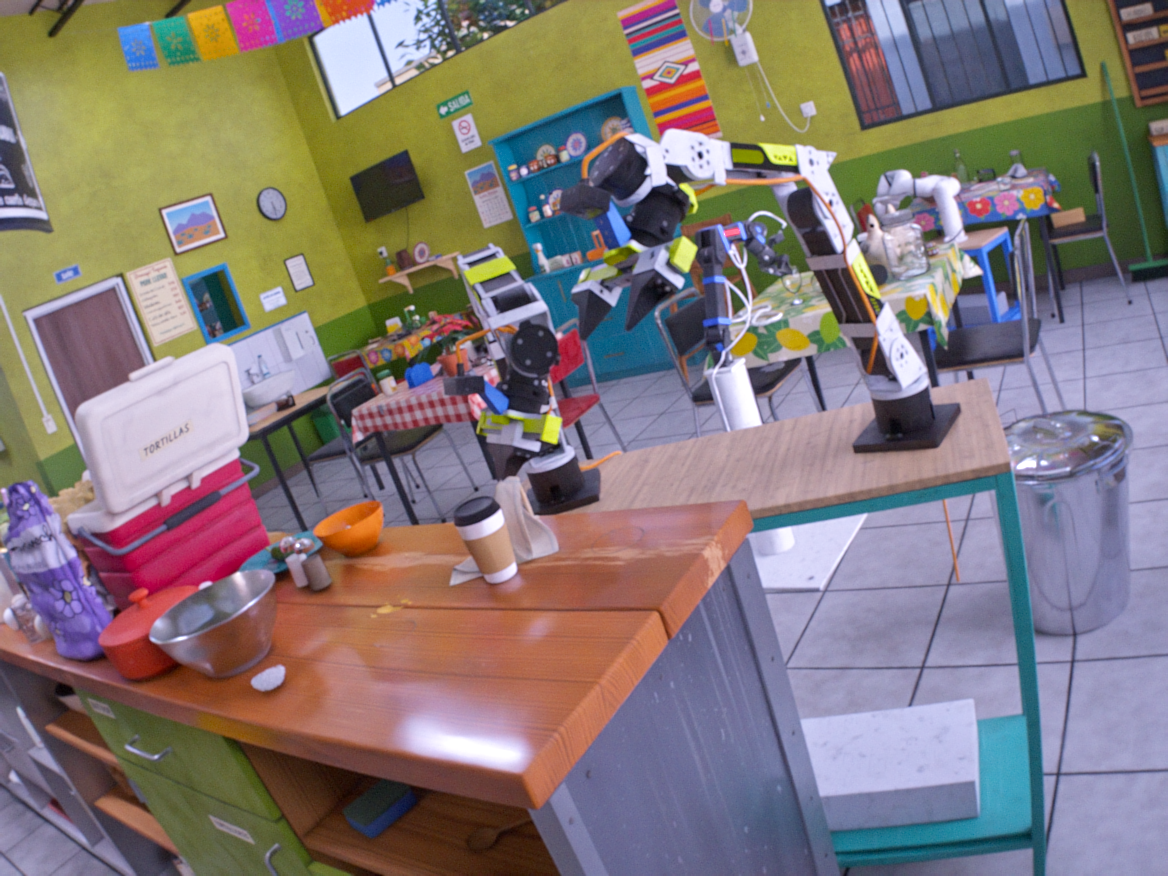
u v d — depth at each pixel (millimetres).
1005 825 1341
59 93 5502
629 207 6126
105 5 5816
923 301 2656
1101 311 4094
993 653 2034
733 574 1079
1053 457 1854
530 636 974
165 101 6287
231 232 6757
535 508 1527
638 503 1426
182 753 1252
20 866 2428
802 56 5067
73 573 1338
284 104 7301
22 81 5244
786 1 4960
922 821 1433
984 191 4213
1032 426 2017
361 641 1110
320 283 7482
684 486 1427
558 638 947
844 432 1403
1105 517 1832
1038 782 1249
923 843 1389
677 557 1039
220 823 1314
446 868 1039
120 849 2000
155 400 1363
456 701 887
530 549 1183
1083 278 4699
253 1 4698
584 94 5945
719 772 1008
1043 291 4789
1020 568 1136
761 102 5335
